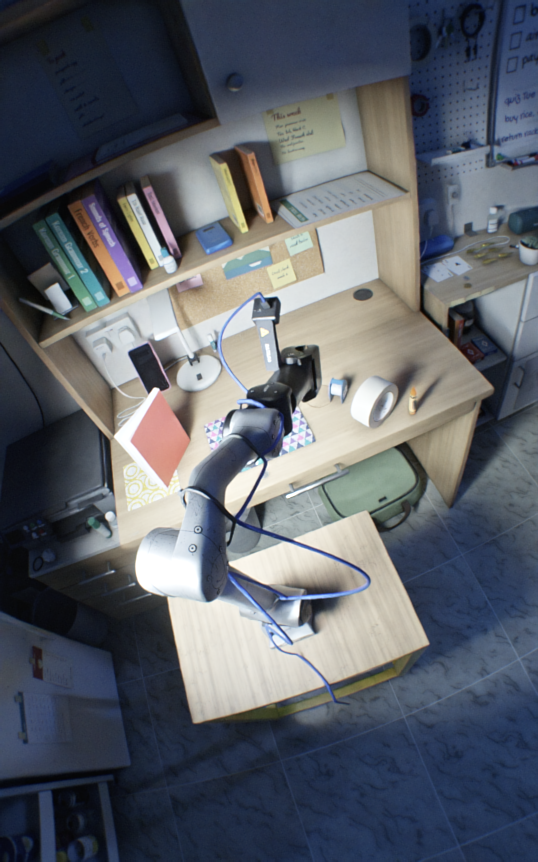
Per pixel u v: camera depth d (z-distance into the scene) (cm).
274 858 99.3
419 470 169.7
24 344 116.4
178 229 104.6
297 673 69.9
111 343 122.6
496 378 152.0
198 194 98.8
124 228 99.9
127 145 70.4
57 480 115.9
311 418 107.1
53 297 95.2
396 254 114.1
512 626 123.1
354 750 115.1
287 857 98.7
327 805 106.0
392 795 102.8
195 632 79.6
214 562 37.2
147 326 125.9
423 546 150.7
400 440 107.3
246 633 76.9
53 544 123.5
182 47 62.2
